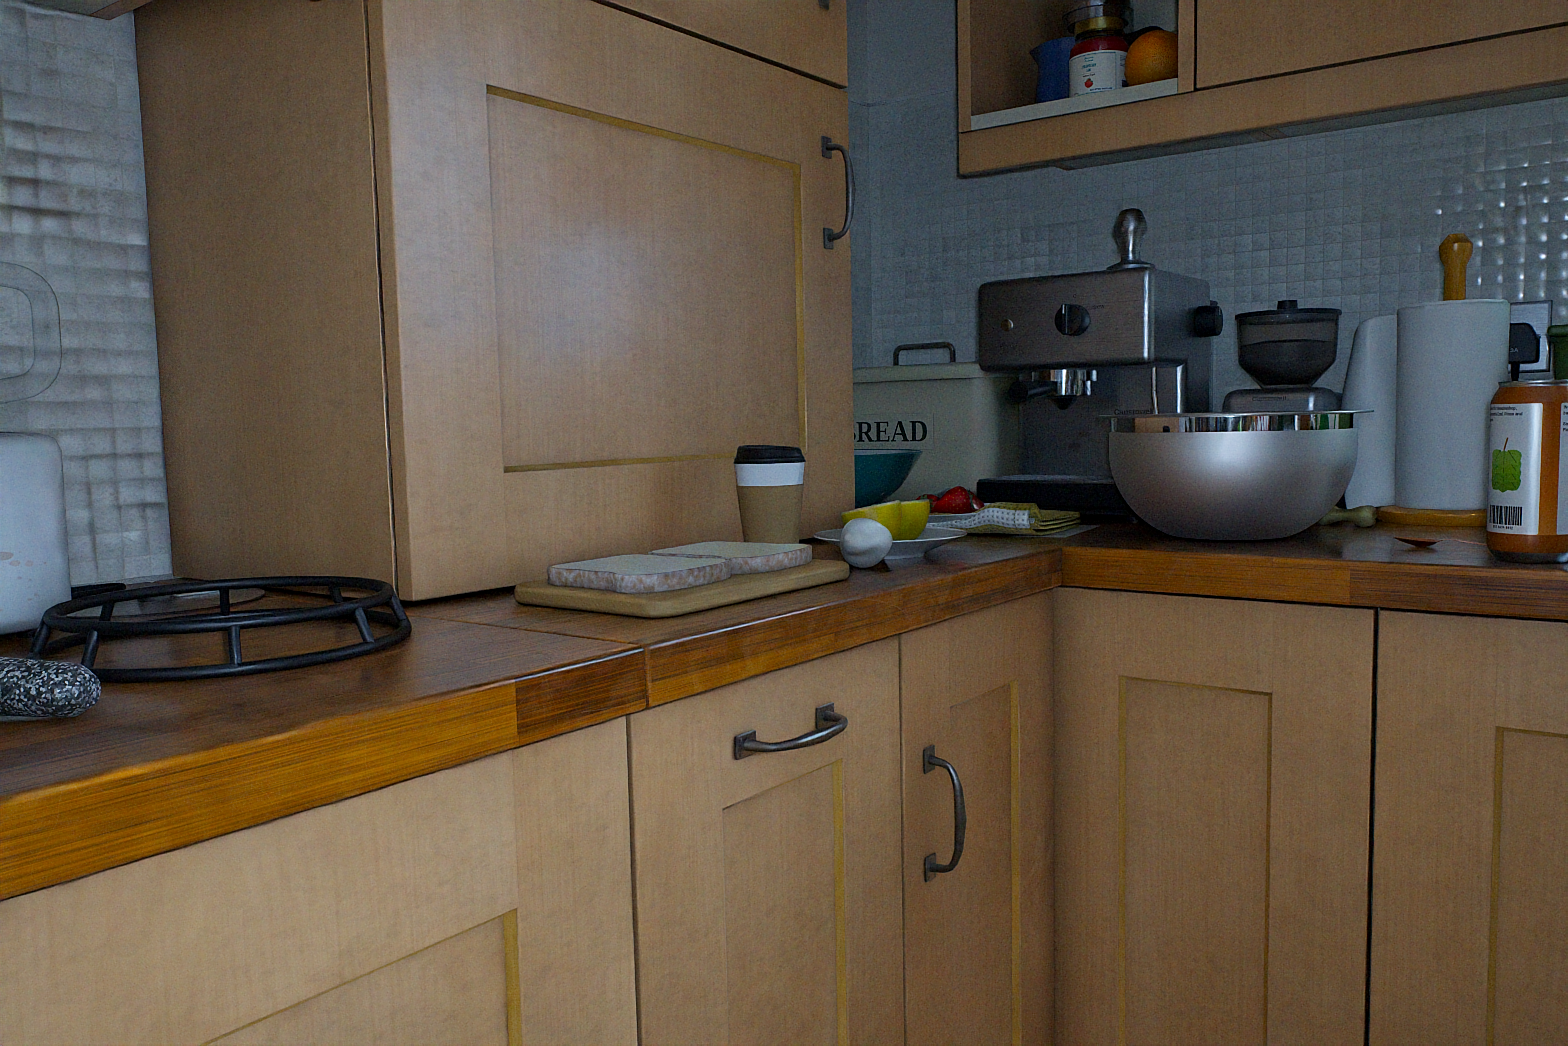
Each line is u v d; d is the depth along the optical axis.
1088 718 1.231
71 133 1.033
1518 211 1.476
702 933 0.812
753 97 1.202
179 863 0.527
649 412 1.110
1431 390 1.337
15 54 0.997
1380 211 1.566
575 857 0.716
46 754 0.514
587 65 1.023
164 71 1.046
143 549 1.094
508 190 0.970
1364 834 1.083
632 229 1.083
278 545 1.005
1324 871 1.106
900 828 1.013
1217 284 1.697
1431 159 1.526
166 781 0.504
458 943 0.658
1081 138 1.457
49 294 1.024
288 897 0.569
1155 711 1.196
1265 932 1.149
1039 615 1.214
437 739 0.612
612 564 0.917
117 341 1.070
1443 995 1.055
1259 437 1.143
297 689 0.630
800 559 0.989
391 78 0.872
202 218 1.031
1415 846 1.058
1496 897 1.029
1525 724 1.000
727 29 1.166
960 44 1.537
